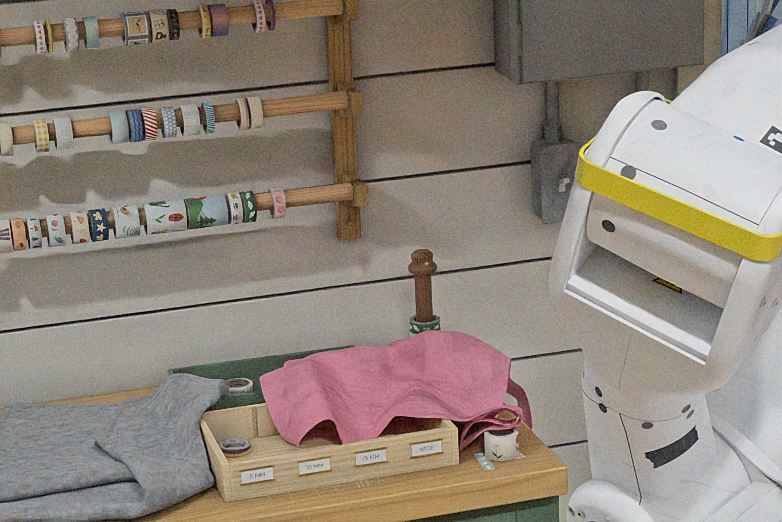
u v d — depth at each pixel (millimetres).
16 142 2357
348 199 2502
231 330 2581
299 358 2565
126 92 2452
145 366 2561
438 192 2611
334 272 2600
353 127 2533
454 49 2560
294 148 2536
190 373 2532
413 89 2560
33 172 2447
